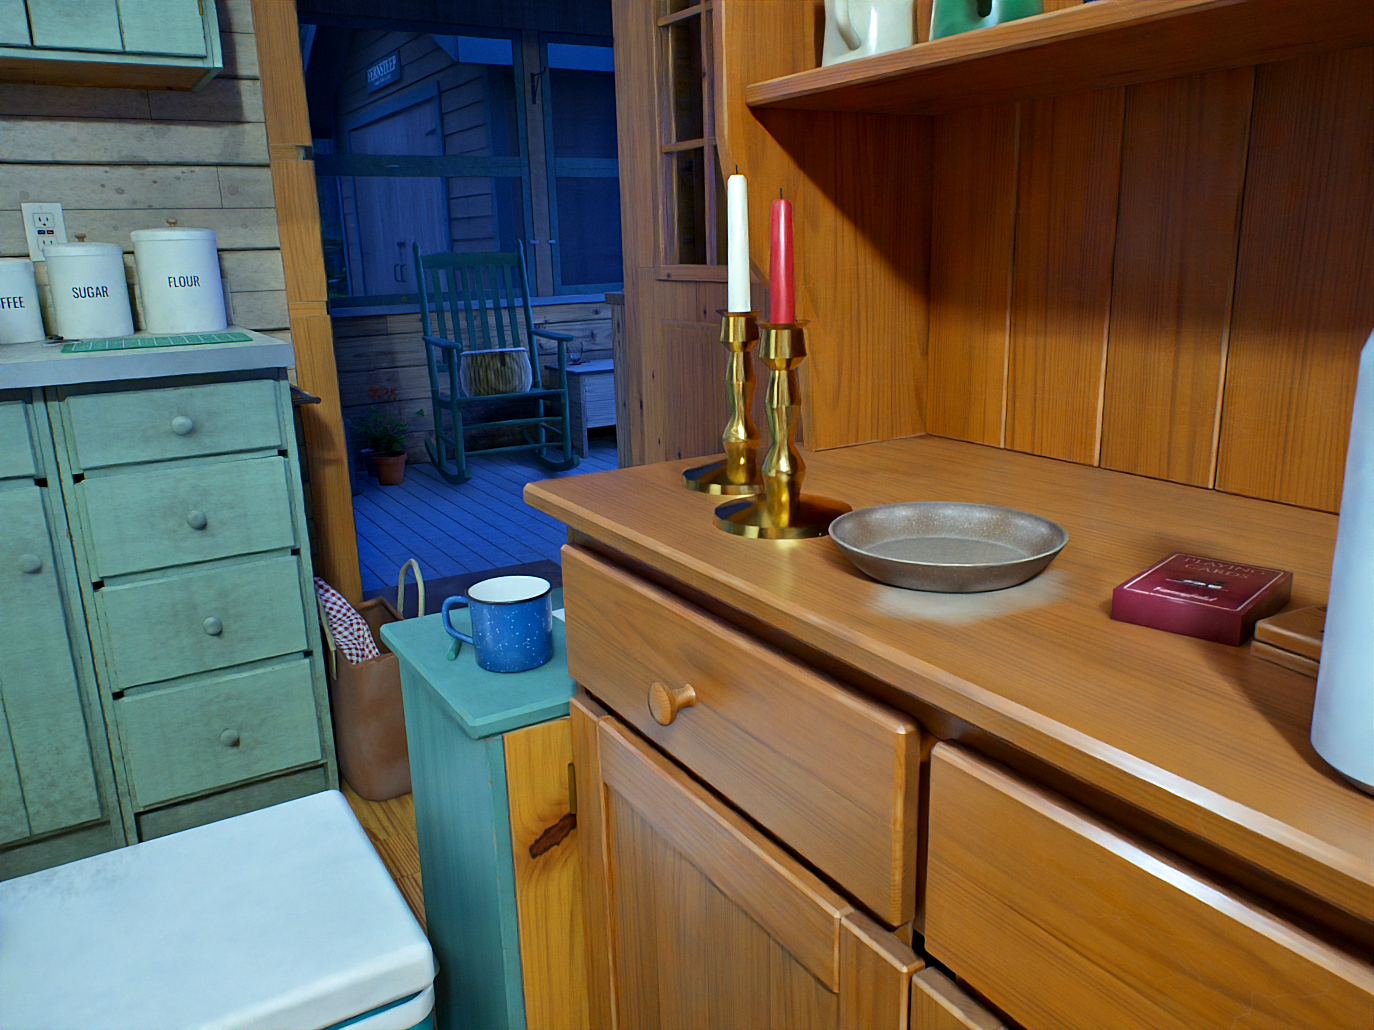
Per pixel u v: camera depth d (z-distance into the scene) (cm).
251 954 103.3
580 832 99.7
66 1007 96.7
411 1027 105.0
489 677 107.7
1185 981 43.4
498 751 99.8
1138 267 87.6
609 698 89.0
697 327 262.3
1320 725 40.9
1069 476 91.7
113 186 216.7
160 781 189.6
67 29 178.9
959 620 58.4
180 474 181.1
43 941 106.1
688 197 287.1
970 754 53.6
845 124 99.1
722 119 92.6
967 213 102.6
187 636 187.0
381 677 202.2
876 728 58.4
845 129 99.2
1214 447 84.5
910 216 105.5
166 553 182.5
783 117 95.4
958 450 103.9
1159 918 44.0
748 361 90.1
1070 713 46.8
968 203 102.3
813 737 63.8
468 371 476.4
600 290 568.6
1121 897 45.6
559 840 105.5
